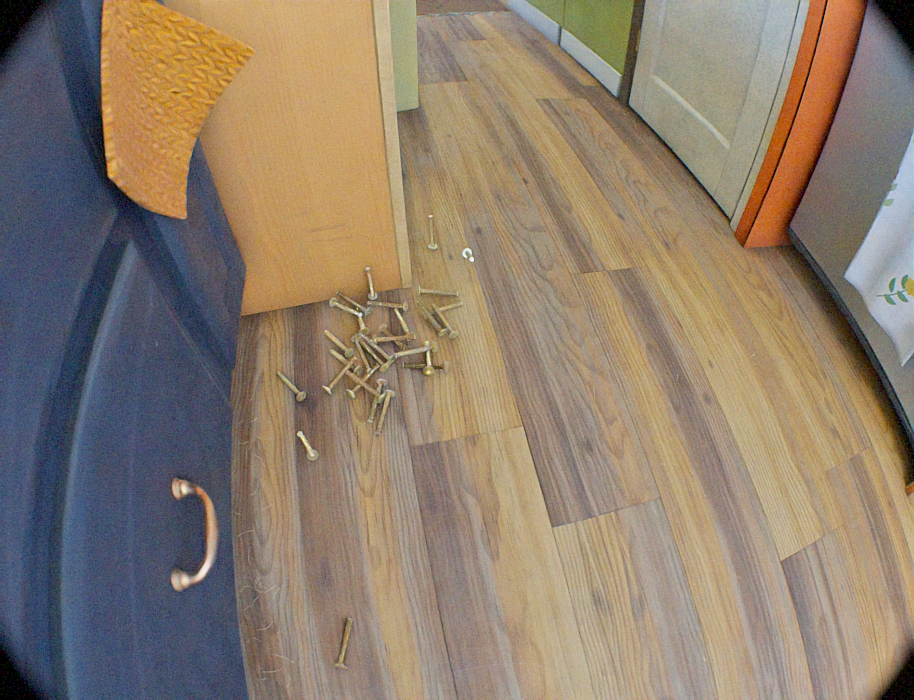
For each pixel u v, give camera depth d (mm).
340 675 469
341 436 654
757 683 427
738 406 671
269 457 633
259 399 687
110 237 310
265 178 590
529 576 544
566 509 593
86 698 142
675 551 551
